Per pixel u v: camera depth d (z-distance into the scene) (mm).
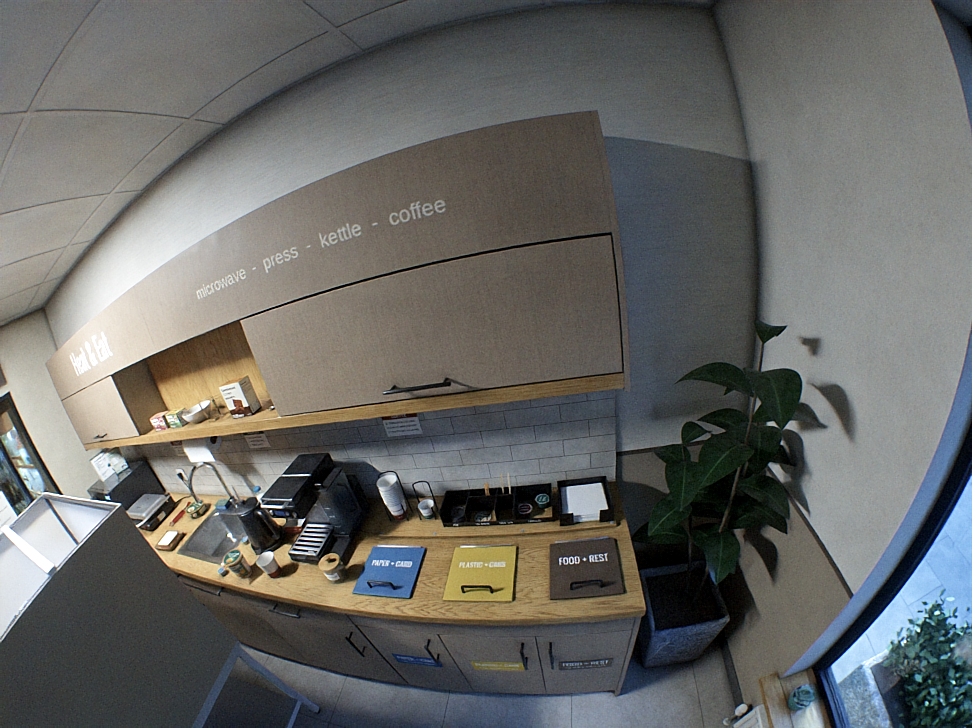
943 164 158
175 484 1932
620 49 695
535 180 734
